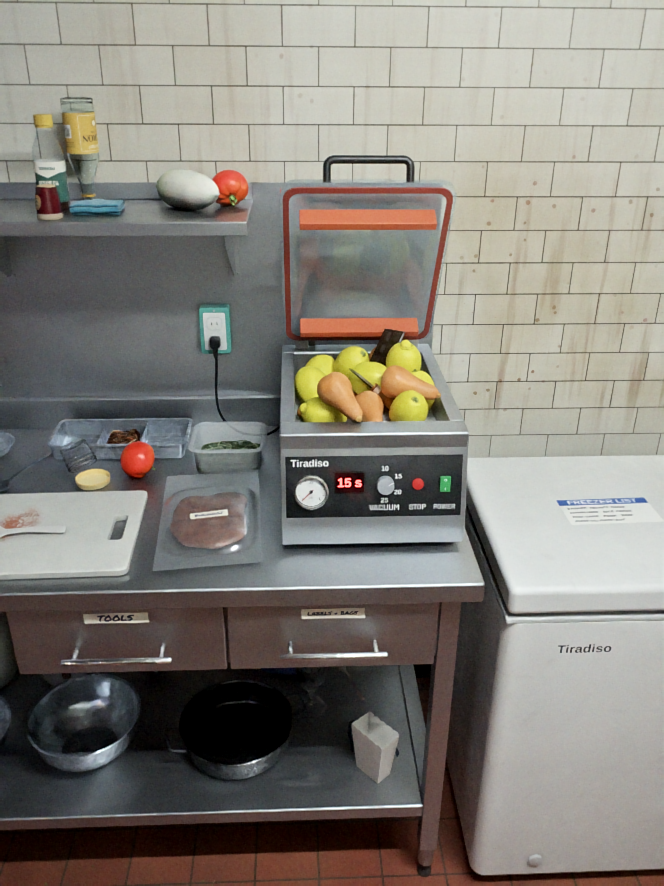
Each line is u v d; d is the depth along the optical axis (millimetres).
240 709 1985
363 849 1921
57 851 1910
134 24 1619
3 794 1760
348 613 1470
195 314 1896
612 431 2089
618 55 1684
